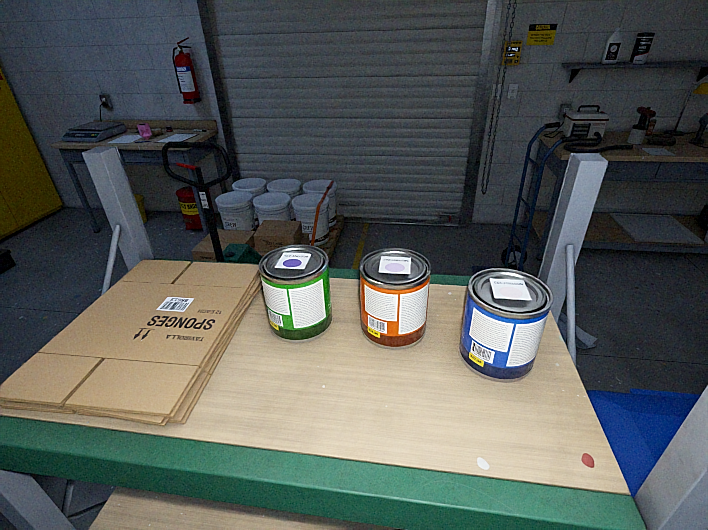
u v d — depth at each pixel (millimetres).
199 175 2149
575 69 3003
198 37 3352
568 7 2872
